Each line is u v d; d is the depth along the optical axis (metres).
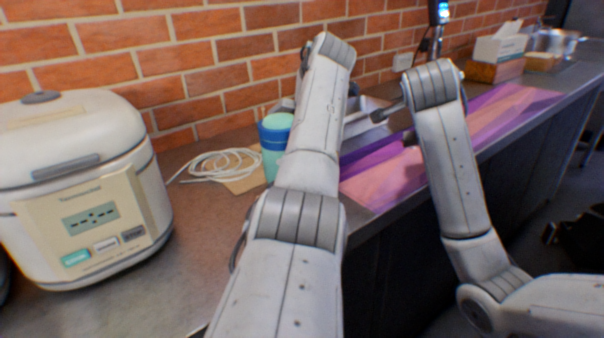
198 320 0.490
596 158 2.580
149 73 0.881
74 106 0.526
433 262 1.126
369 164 0.869
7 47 0.691
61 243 0.477
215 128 1.070
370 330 1.008
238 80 1.056
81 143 0.452
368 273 0.837
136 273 0.576
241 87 1.075
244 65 1.049
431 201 0.909
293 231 0.307
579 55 1.807
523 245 1.809
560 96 1.254
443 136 0.489
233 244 0.629
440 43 1.249
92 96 0.577
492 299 0.476
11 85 0.719
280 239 0.306
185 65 0.932
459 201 0.500
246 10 0.981
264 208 0.316
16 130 0.449
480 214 0.503
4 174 0.414
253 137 1.055
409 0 1.417
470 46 1.891
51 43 0.733
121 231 0.527
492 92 1.330
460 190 0.497
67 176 0.454
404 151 0.924
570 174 2.400
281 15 1.060
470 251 0.502
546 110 1.149
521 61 1.465
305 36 1.152
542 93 1.293
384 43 1.421
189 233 0.662
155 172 0.577
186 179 0.847
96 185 0.476
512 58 1.445
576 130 1.756
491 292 0.480
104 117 0.490
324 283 0.242
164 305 0.516
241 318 0.195
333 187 0.389
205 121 1.042
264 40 1.059
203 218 0.703
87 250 0.501
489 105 1.205
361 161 0.885
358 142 0.989
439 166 0.502
